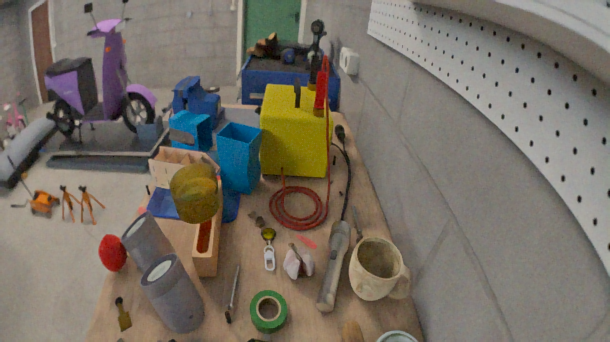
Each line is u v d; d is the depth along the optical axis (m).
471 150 0.293
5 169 1.180
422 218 0.420
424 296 0.386
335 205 0.592
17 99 2.486
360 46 0.797
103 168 1.899
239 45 3.373
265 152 0.599
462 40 0.267
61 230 1.288
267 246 0.475
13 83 2.229
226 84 3.693
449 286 0.321
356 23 0.837
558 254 0.139
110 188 1.740
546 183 0.163
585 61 0.073
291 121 0.560
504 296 0.208
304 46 1.495
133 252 0.358
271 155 0.604
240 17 3.146
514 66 0.182
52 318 0.811
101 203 1.596
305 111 0.591
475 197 0.283
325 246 0.498
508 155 0.222
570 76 0.108
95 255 1.253
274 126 0.564
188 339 0.320
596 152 0.087
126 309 0.324
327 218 0.558
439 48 0.325
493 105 0.223
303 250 0.437
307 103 0.631
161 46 3.203
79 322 0.894
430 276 0.376
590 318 0.081
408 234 0.467
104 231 1.414
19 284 0.798
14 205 1.208
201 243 0.428
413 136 0.462
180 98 0.757
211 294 0.387
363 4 0.750
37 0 1.868
